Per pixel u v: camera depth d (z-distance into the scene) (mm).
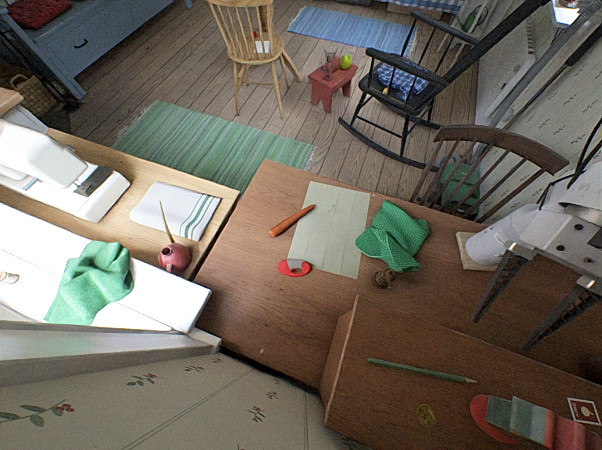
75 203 716
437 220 759
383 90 1553
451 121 2023
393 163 1816
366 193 804
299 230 742
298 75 2205
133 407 212
